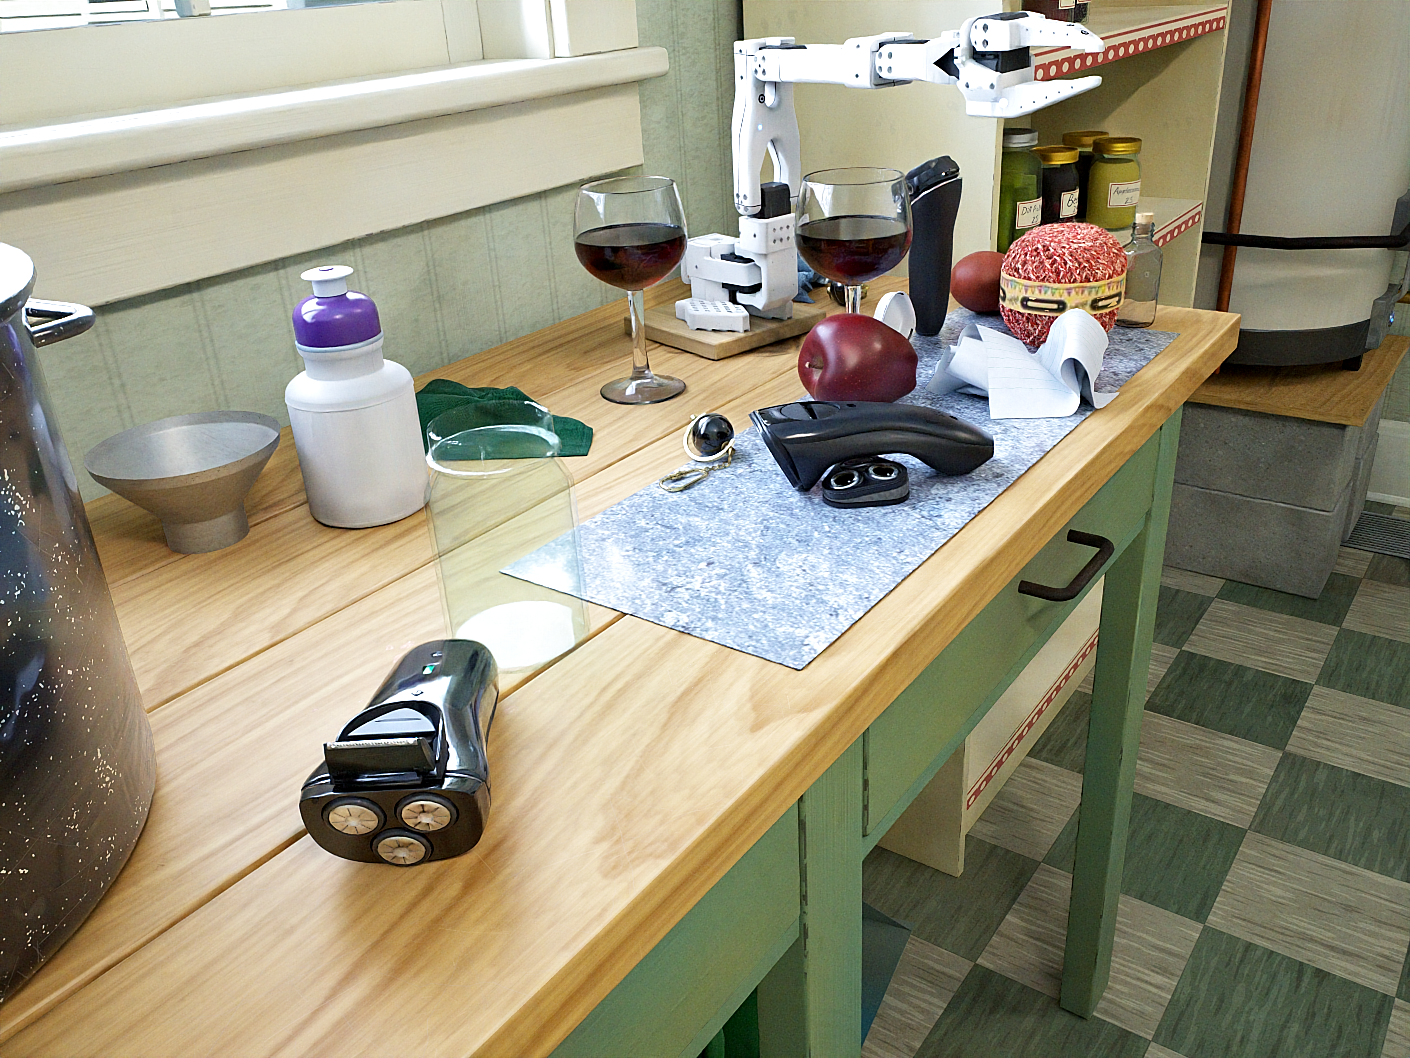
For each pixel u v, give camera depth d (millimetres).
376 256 1060
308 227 977
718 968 623
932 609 658
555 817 514
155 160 835
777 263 1068
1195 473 2392
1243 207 2159
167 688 627
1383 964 1524
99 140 801
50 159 778
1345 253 2160
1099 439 864
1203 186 1976
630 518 783
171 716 603
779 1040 764
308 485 793
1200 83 1919
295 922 466
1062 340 935
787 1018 750
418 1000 427
